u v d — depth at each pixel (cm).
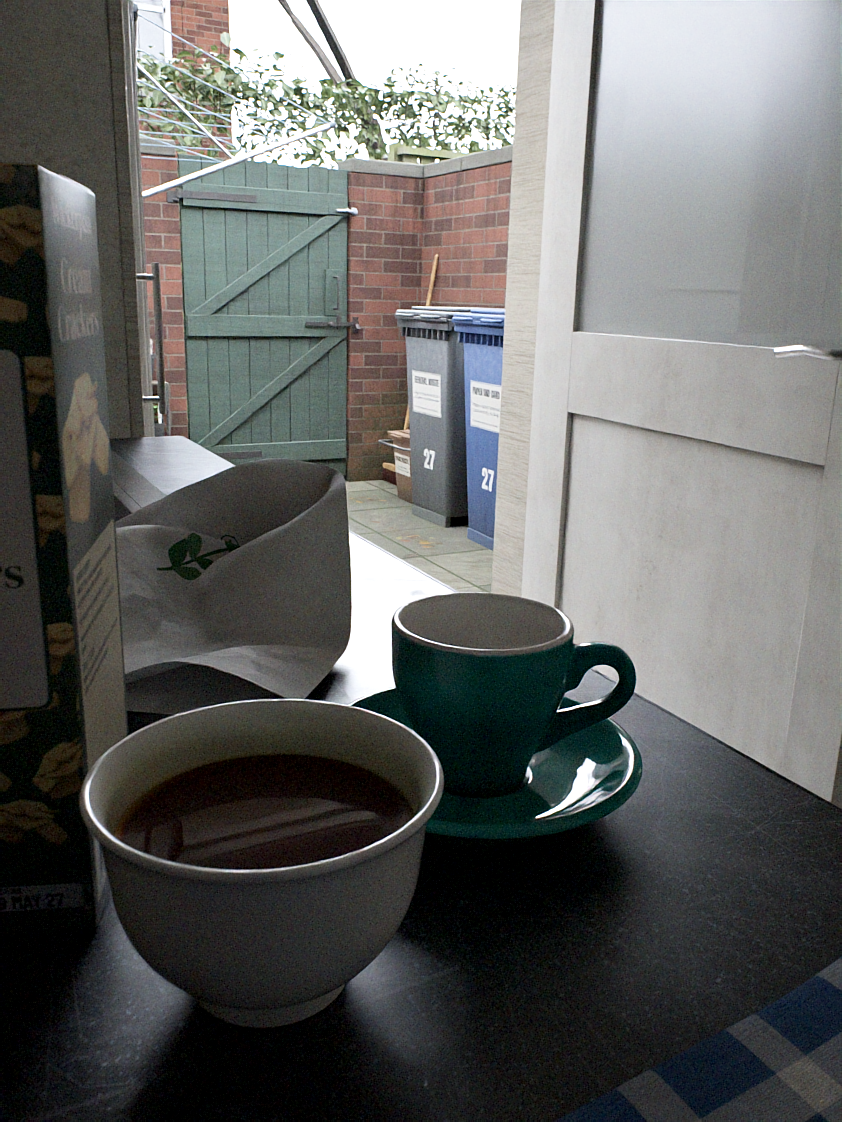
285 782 26.8
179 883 20.3
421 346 450.5
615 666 33.3
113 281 110.9
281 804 25.7
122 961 26.0
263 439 534.3
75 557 24.9
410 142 703.2
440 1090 22.0
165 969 21.8
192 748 27.1
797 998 23.7
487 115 719.2
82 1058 22.7
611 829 33.1
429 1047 23.3
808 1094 20.9
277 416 534.7
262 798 26.0
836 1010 23.2
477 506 426.4
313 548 50.7
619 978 25.8
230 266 501.9
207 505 59.7
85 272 26.5
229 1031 23.6
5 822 25.7
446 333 427.4
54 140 104.5
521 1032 23.8
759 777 37.0
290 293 520.5
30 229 21.9
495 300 484.1
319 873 20.2
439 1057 23.0
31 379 22.8
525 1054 23.1
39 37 101.4
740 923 28.2
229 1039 23.4
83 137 105.7
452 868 30.6
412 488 481.2
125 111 107.2
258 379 524.3
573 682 33.6
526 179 224.6
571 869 30.7
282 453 539.4
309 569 50.4
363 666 46.9
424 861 30.9
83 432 26.0
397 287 545.9
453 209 511.6
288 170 503.3
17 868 26.2
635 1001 25.0
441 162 516.6
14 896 26.4
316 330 530.5
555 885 29.8
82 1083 21.9
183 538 56.4
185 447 110.0
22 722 25.0
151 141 466.0
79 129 105.3
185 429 510.0
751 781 36.6
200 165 482.4
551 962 26.4
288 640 48.9
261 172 497.1
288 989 21.7
